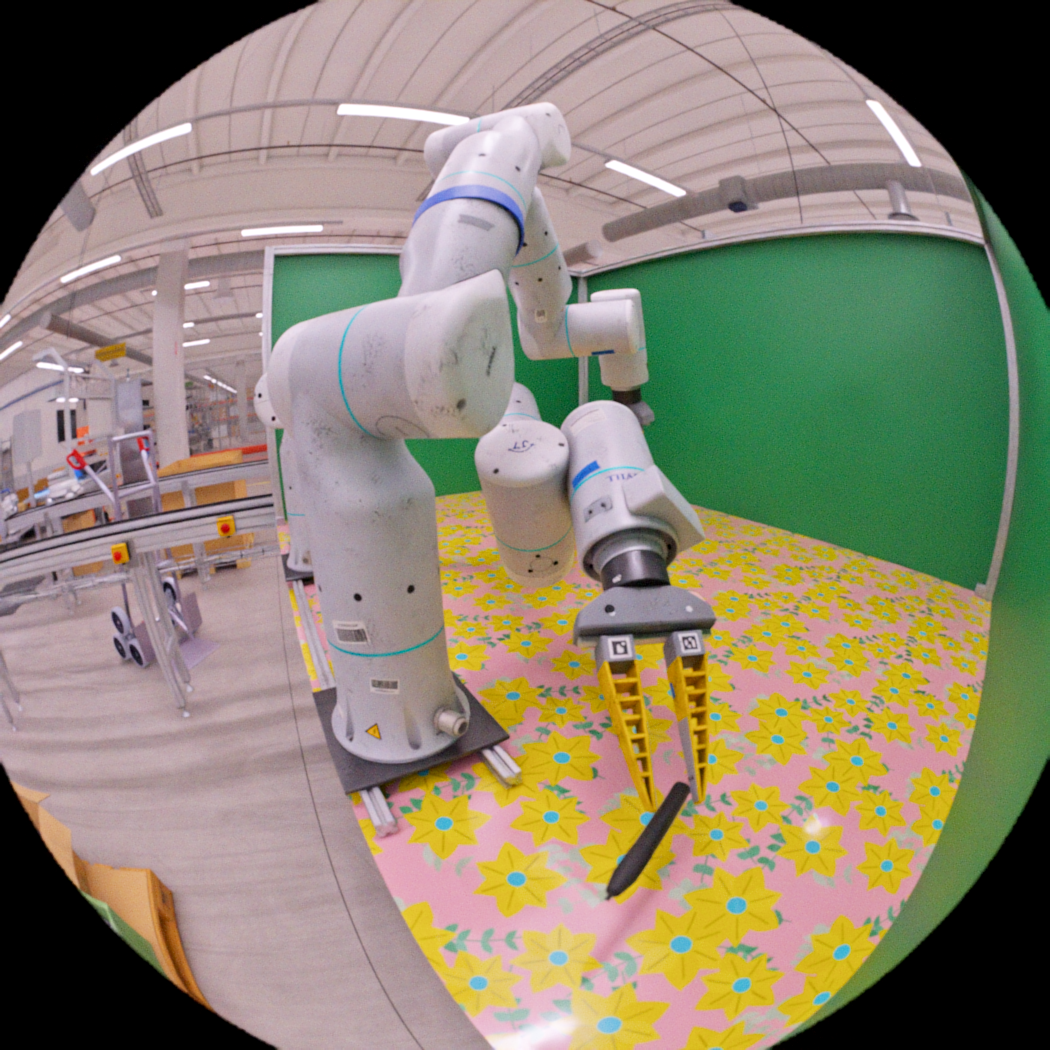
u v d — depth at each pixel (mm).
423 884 292
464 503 1577
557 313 713
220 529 1475
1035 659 169
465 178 333
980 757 235
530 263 608
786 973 165
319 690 512
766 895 251
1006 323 468
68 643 1906
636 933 242
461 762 443
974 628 572
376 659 386
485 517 1395
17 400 3628
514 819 368
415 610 393
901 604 719
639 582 373
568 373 1859
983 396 622
